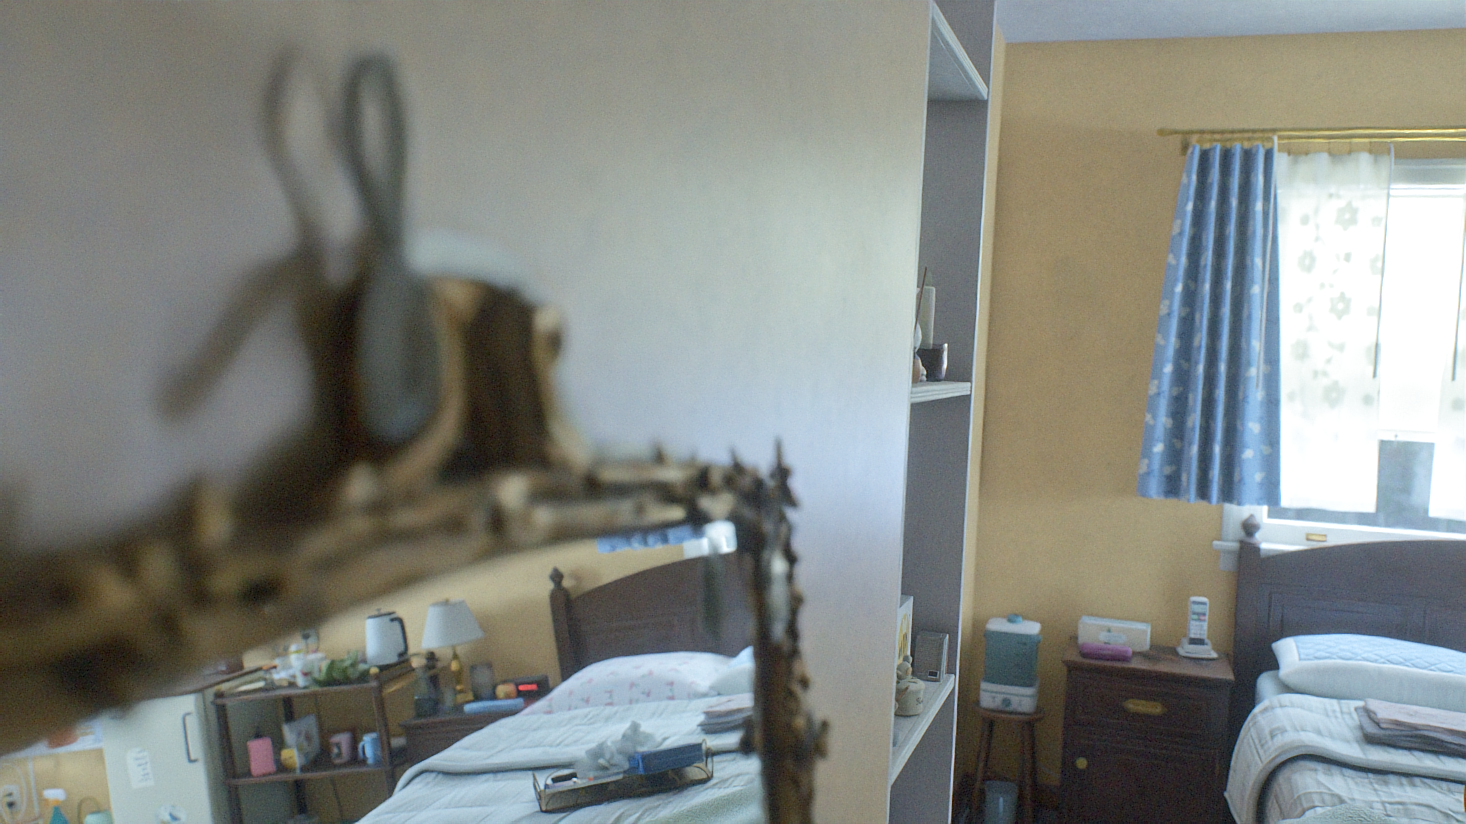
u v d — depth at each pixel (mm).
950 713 2231
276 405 463
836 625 1338
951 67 1938
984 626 4541
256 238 447
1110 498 4396
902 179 1528
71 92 370
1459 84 4036
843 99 1230
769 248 1029
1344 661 3730
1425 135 4000
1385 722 3217
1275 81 4192
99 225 382
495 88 598
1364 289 4074
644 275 783
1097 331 4388
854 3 1248
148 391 404
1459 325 4015
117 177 387
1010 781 4254
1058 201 4410
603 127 714
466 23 570
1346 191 4152
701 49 854
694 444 888
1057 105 4400
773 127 1019
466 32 571
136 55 392
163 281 407
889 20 1404
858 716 1473
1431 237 4079
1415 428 4112
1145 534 4366
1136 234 4338
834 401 1270
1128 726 4007
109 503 392
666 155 806
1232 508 4265
